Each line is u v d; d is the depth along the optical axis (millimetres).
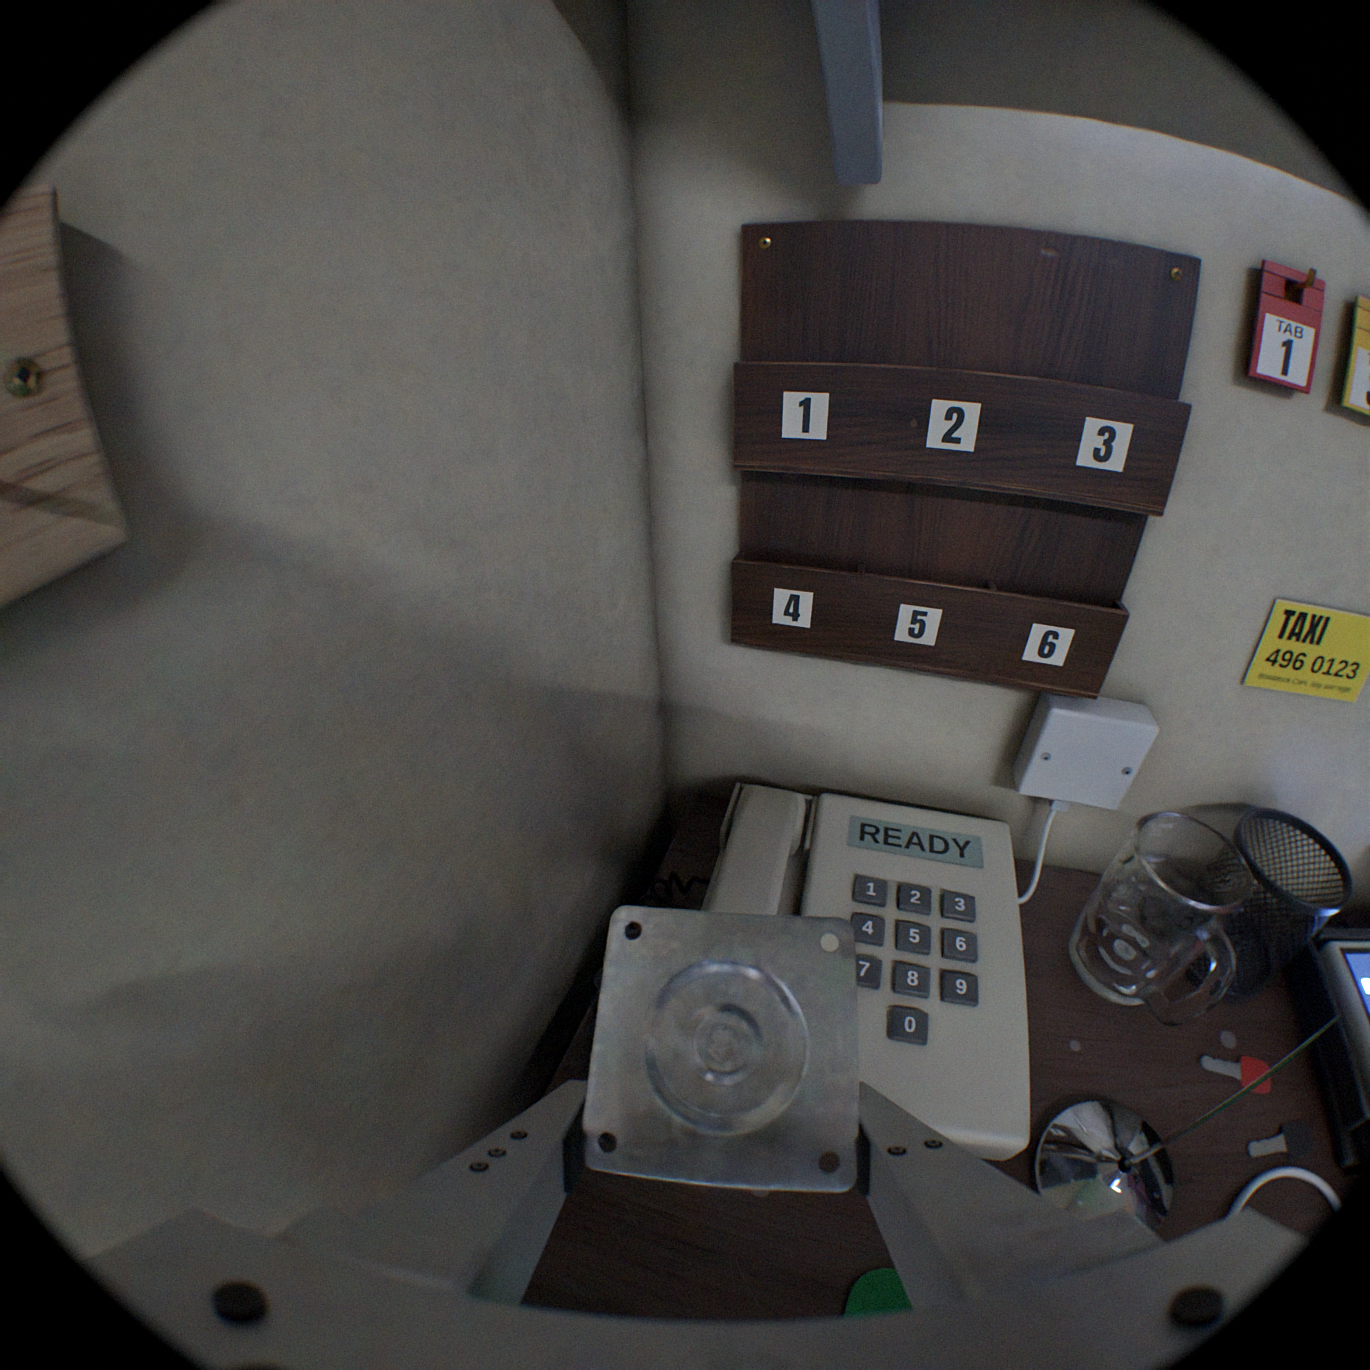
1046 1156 206
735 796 388
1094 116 153
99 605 85
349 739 155
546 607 246
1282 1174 158
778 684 371
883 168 201
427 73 115
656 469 321
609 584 301
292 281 107
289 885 140
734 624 333
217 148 76
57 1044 75
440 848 202
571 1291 180
